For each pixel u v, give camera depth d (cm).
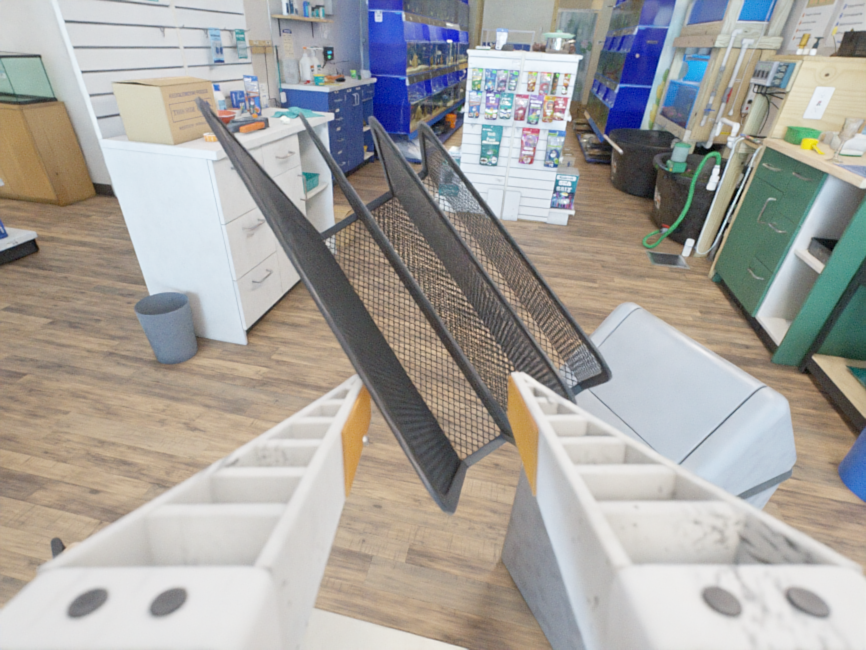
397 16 469.9
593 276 301.3
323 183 282.6
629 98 546.6
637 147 438.8
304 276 13.9
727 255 283.8
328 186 286.8
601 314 258.6
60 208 361.9
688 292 287.5
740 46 368.9
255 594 6.0
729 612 5.5
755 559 7.3
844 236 189.9
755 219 257.6
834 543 143.1
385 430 174.5
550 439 10.0
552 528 9.6
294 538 7.3
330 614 36.1
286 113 242.2
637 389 84.0
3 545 130.4
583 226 384.8
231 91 239.3
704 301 278.1
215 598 5.9
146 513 7.7
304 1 397.2
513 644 114.6
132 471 153.4
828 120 247.7
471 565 131.2
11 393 182.6
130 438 165.5
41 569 6.4
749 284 253.0
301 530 7.7
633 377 85.5
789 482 162.6
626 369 87.1
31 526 135.5
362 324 20.8
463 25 820.9
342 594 122.8
